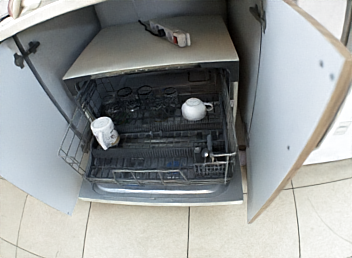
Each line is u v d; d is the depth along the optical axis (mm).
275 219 775
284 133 338
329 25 313
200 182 649
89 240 800
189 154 715
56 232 826
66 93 757
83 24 842
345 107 535
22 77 515
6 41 417
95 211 904
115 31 882
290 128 305
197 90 991
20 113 525
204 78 1088
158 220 852
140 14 976
